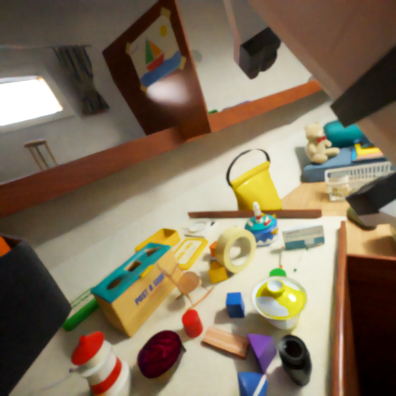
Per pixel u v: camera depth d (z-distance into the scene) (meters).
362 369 0.872
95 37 0.877
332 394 0.281
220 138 1.139
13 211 0.516
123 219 0.841
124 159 0.682
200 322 0.440
